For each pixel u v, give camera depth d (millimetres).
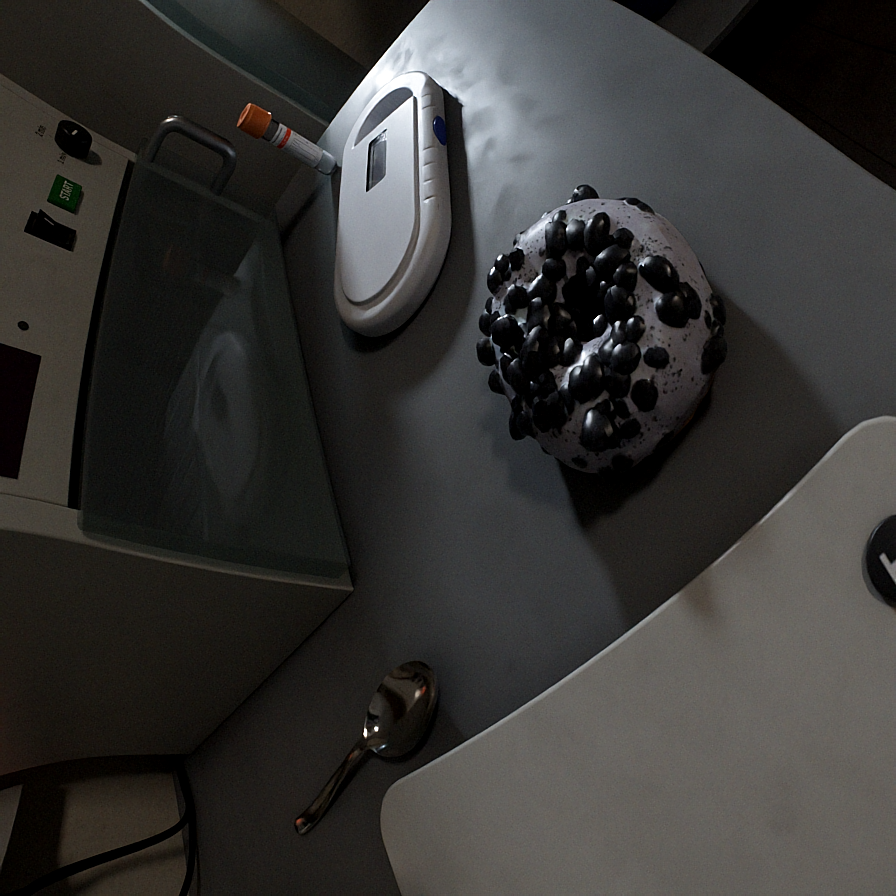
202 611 211
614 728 138
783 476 136
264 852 265
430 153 253
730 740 116
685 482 157
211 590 203
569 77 219
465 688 196
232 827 293
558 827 141
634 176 188
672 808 121
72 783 313
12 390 156
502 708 184
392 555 234
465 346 229
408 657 218
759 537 123
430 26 313
